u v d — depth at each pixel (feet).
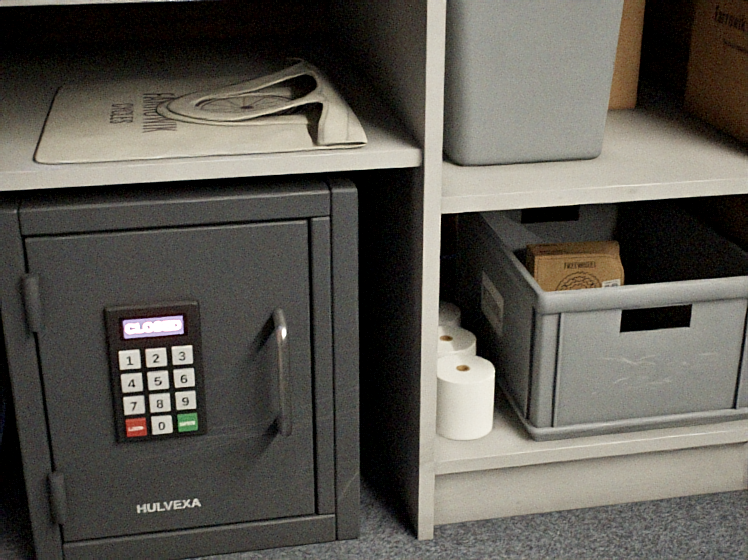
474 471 4.564
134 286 3.946
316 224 3.987
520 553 4.459
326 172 4.129
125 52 5.387
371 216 5.020
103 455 4.177
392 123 4.227
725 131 4.721
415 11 3.878
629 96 5.112
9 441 5.228
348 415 4.308
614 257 5.241
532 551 4.470
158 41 5.627
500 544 4.512
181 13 5.625
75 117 4.254
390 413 4.924
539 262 5.185
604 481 4.709
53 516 4.197
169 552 4.391
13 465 5.041
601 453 4.573
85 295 3.924
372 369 5.299
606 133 4.761
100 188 3.961
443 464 4.447
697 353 4.550
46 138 4.007
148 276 3.942
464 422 4.545
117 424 4.113
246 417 4.231
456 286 5.564
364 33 4.853
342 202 3.970
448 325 5.004
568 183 4.149
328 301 4.111
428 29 3.737
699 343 4.533
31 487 4.168
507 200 4.060
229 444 4.261
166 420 4.127
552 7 4.107
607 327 4.421
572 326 4.389
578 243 5.315
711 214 5.119
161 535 4.357
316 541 4.504
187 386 4.092
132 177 3.765
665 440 4.610
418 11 3.835
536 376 4.465
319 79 4.366
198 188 3.961
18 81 4.843
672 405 4.626
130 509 4.288
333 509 4.466
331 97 4.247
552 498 4.691
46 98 4.573
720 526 4.623
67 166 3.738
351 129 4.007
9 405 5.417
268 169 3.845
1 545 4.505
